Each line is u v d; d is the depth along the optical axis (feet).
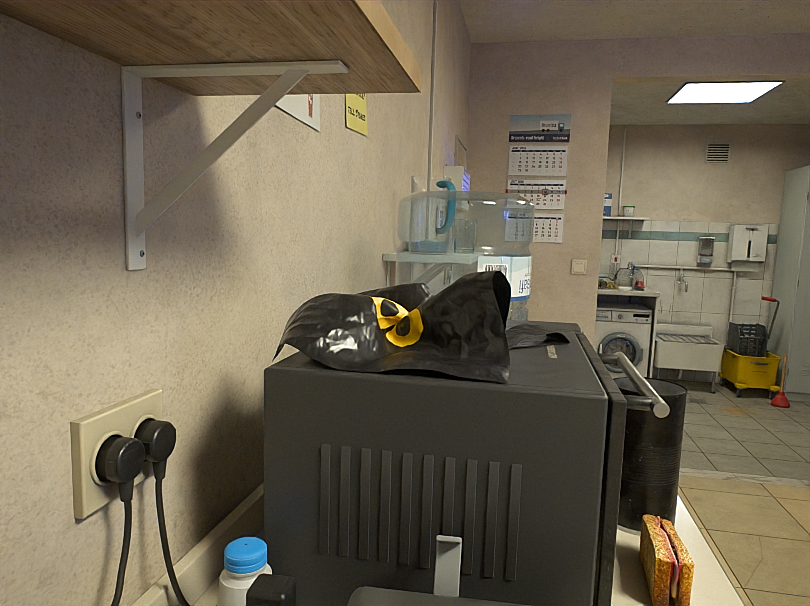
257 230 2.555
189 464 2.119
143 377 1.831
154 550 1.938
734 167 17.118
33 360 1.412
